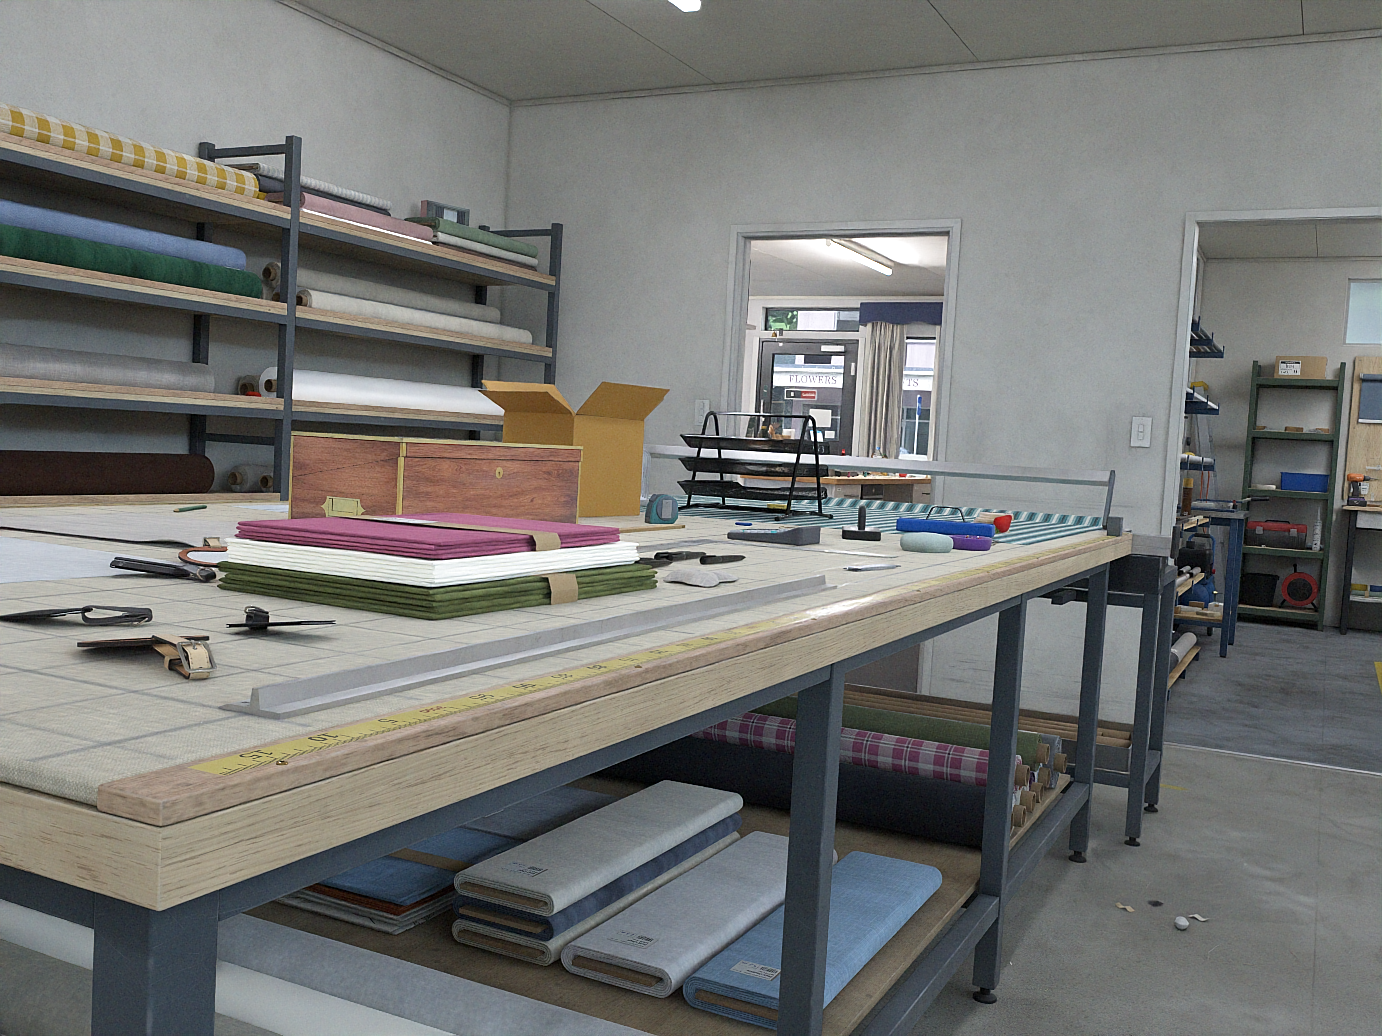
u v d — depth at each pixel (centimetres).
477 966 200.1
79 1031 152.8
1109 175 500.3
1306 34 466.6
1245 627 898.8
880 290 1048.4
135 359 412.0
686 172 583.2
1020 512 396.2
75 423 423.5
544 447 238.7
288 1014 158.1
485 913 205.3
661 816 245.1
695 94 580.0
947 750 294.0
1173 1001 258.9
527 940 202.7
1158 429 495.0
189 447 466.5
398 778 73.9
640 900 219.6
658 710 102.7
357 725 75.3
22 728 70.2
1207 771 459.7
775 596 149.2
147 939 64.9
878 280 988.6
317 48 507.8
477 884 207.0
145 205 428.6
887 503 414.6
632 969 195.0
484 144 609.3
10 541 165.2
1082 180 505.0
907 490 884.5
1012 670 248.4
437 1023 161.5
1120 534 328.6
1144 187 494.6
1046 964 274.3
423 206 557.7
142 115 437.4
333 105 518.1
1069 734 391.4
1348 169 463.1
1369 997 266.5
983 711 417.3
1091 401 505.9
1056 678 515.3
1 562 142.8
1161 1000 259.1
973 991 258.3
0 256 347.0
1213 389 969.4
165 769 63.9
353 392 500.4
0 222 356.9
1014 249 517.7
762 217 567.0
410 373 574.0
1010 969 270.5
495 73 577.3
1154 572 343.0
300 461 217.3
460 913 208.8
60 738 68.5
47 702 76.7
